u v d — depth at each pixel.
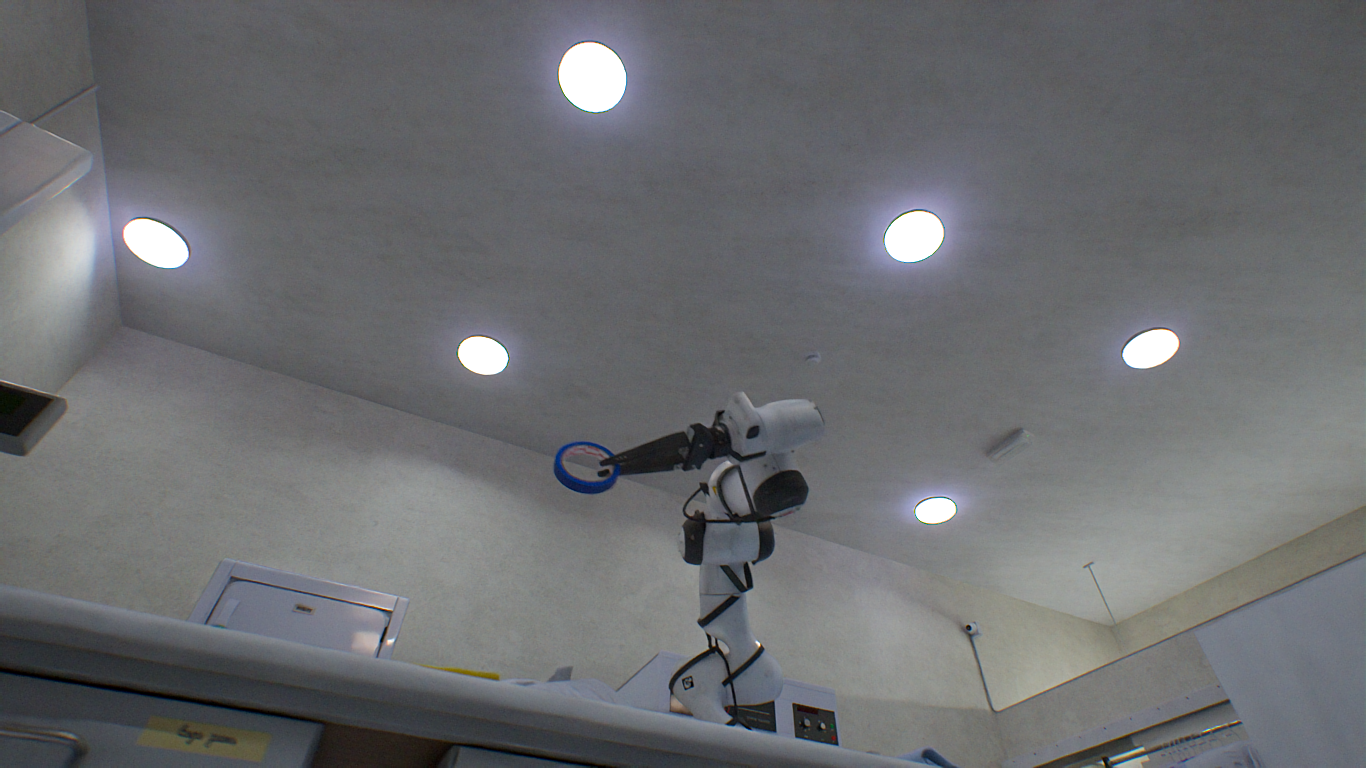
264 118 3.316
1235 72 3.110
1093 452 5.029
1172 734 4.232
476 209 3.656
